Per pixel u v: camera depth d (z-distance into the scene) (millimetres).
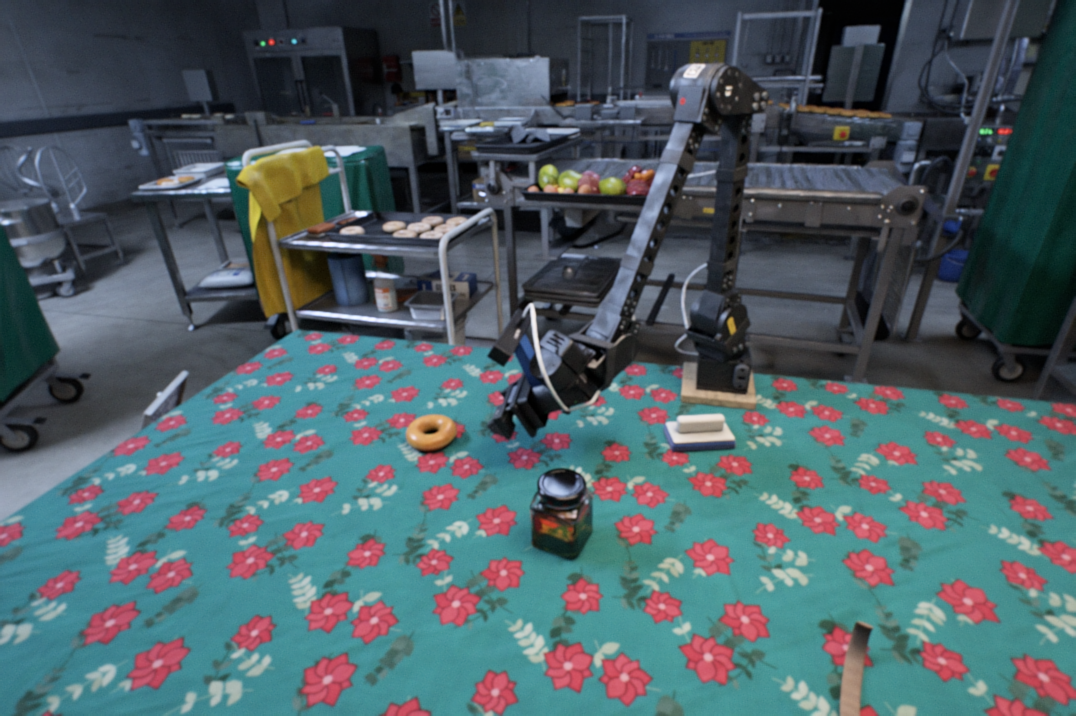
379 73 7673
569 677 608
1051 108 2244
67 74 5538
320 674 618
